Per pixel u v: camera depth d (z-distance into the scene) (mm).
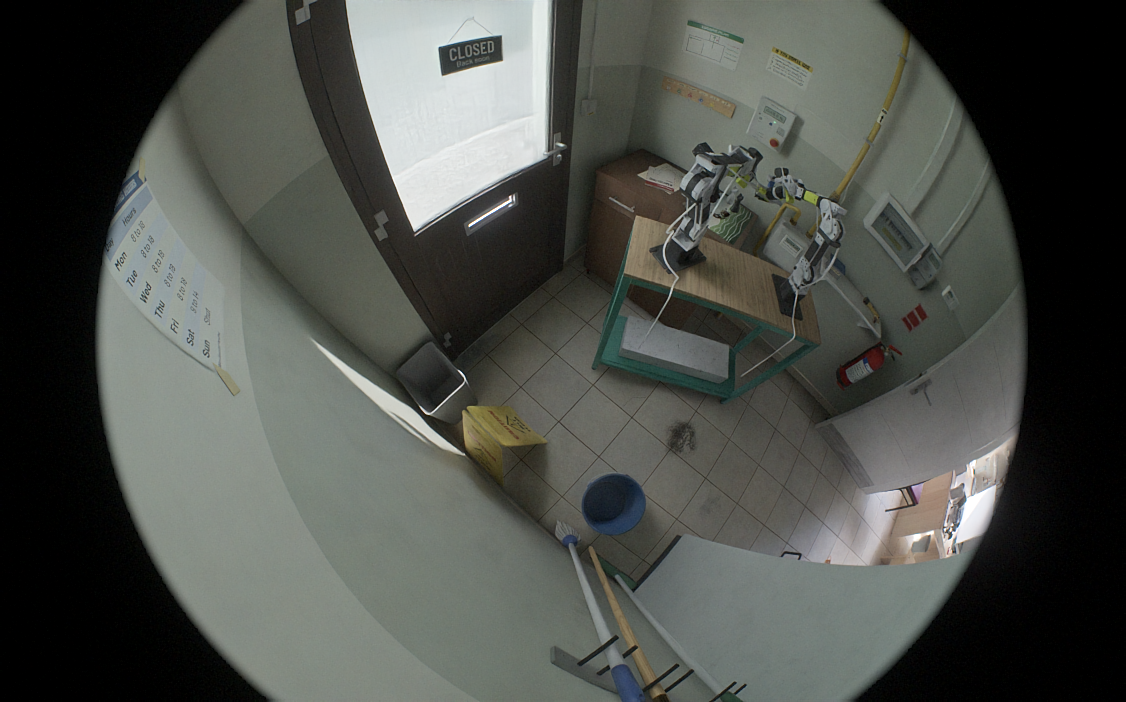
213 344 167
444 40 477
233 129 202
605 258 1812
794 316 925
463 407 1474
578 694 171
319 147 463
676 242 958
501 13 491
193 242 155
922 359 758
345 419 468
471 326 1683
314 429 327
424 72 531
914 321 751
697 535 1307
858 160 610
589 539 1311
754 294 970
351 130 500
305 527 165
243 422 172
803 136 799
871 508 1200
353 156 562
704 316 1983
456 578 326
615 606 575
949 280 434
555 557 922
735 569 697
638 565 1238
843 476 1389
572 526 1344
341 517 234
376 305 1012
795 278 882
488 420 1074
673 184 1305
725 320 1978
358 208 690
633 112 1369
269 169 375
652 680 228
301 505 184
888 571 156
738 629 427
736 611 506
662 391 1714
